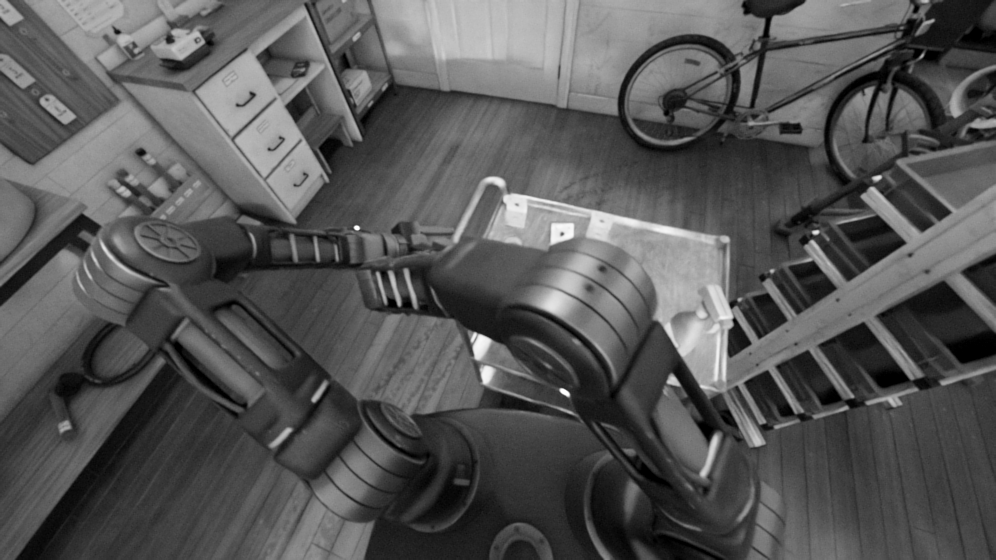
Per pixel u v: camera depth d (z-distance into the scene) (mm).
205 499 1422
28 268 1040
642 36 2084
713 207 2057
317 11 2017
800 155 2239
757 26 1866
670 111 2047
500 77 2590
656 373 240
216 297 353
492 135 2501
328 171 2366
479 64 2558
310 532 1346
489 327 280
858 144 2264
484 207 2155
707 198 2095
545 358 220
